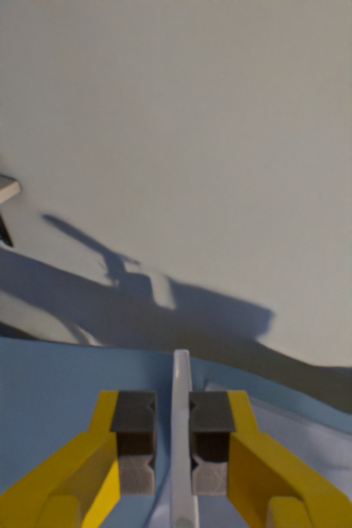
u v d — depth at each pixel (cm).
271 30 30.3
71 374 49.6
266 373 57.2
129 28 36.4
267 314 49.6
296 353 51.1
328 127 32.3
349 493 37.8
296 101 32.4
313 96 31.5
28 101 49.5
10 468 41.0
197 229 47.1
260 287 47.3
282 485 6.8
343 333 44.8
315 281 42.4
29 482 6.7
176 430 33.6
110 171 49.1
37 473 6.9
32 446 42.7
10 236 74.5
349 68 29.0
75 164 51.9
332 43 28.7
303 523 5.9
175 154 42.1
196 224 46.7
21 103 50.4
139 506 37.7
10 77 48.6
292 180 36.8
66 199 57.7
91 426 8.2
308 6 28.1
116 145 46.0
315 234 38.9
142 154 44.6
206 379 48.1
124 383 48.2
